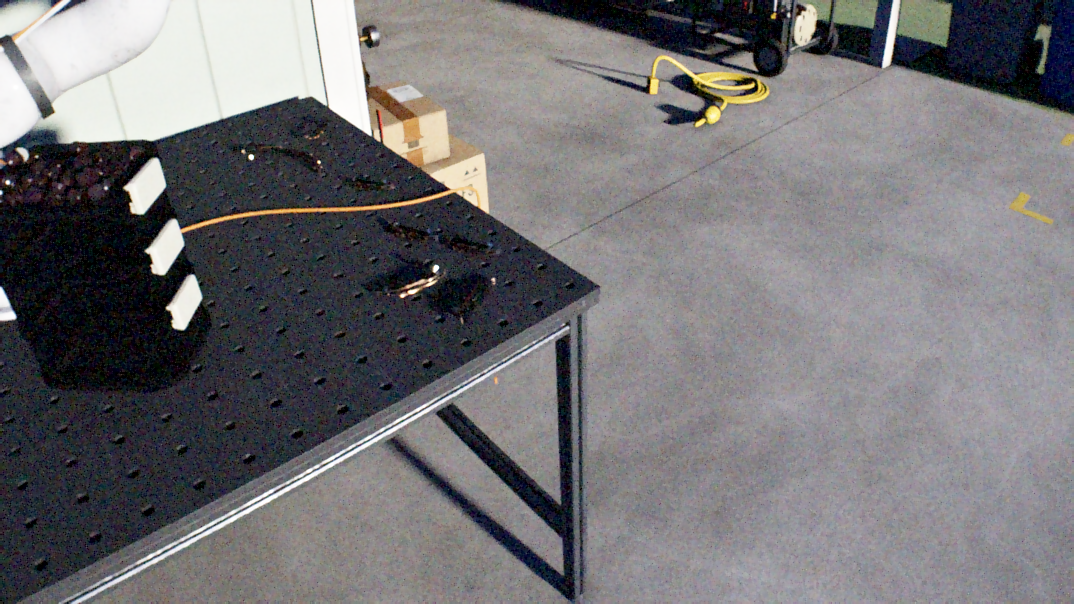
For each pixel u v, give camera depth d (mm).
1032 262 2073
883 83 3415
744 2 3498
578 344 901
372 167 1133
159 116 1258
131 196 623
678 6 4602
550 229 2277
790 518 1332
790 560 1248
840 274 2050
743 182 2542
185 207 1019
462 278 875
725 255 2145
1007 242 2175
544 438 1529
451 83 3402
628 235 2246
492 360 771
